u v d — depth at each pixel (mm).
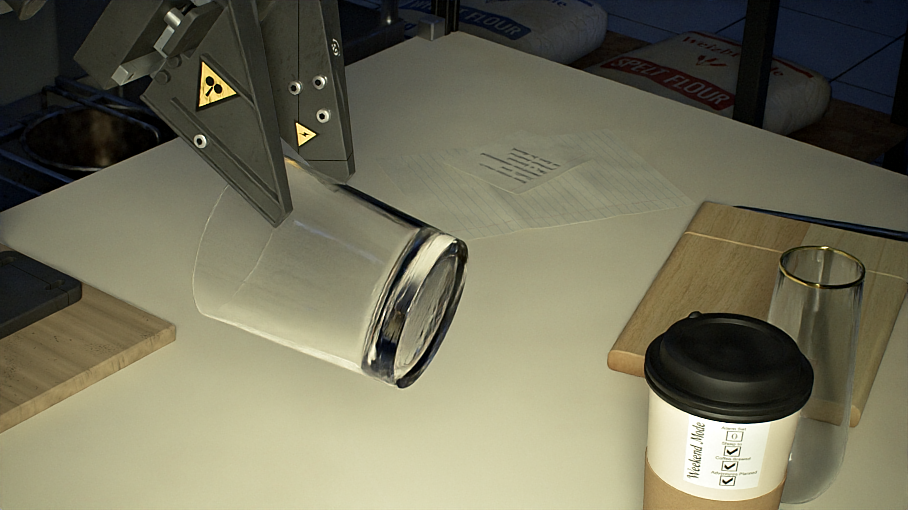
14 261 1251
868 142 2871
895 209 1442
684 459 909
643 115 1578
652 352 924
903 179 1491
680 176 1475
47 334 1189
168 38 762
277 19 803
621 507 1076
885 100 3588
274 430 1128
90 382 1158
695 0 4031
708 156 1511
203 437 1118
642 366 1188
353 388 1175
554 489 1088
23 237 1330
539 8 3038
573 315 1271
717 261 1304
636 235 1381
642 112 1584
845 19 3971
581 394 1182
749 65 2406
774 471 916
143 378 1173
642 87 2760
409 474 1094
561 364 1213
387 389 1175
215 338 1220
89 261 1304
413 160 1475
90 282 1277
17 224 1347
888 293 1276
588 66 3089
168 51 750
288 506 1061
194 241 1338
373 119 1543
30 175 2610
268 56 811
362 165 1464
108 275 1287
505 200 1417
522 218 1392
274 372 1187
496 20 2973
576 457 1119
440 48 1690
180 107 768
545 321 1261
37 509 1047
